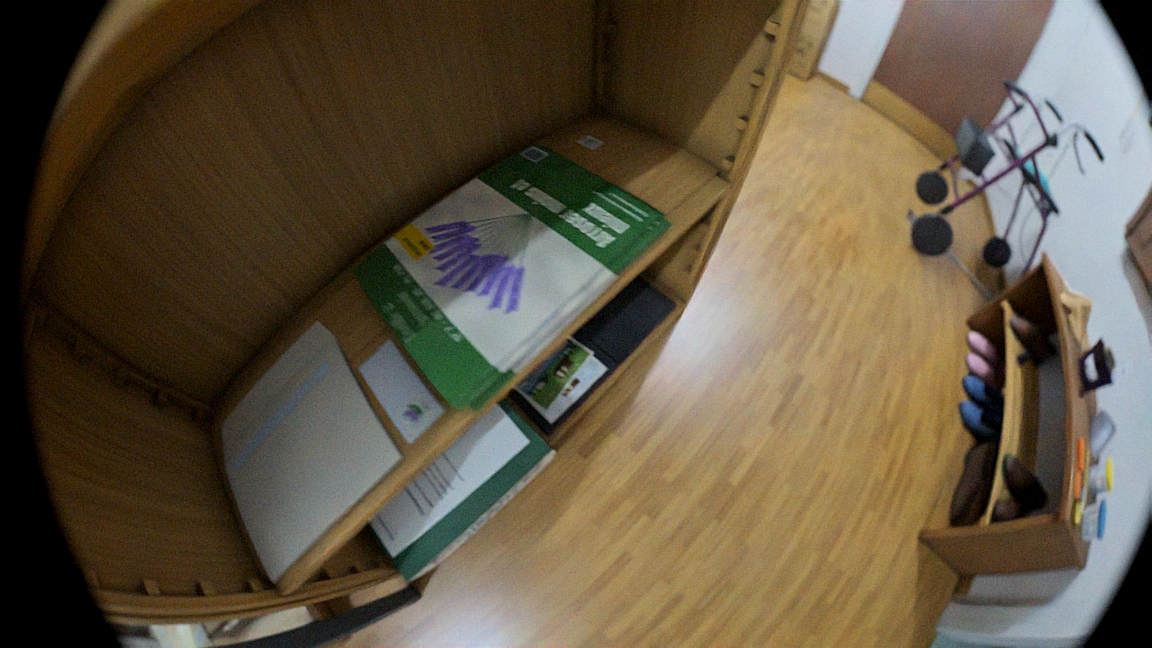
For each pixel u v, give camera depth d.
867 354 0.754
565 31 0.350
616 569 0.525
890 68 1.383
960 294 0.885
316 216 0.272
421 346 0.270
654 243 0.361
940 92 1.200
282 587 0.157
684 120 0.422
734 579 0.508
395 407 0.262
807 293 0.844
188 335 0.183
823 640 0.409
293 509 0.199
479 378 0.259
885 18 1.162
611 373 0.639
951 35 0.867
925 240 0.919
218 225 0.177
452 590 0.481
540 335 0.285
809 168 1.152
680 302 0.723
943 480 0.562
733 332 0.778
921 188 1.117
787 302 0.826
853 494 0.579
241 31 0.098
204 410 0.218
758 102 0.315
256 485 0.200
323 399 0.256
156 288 0.132
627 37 0.376
